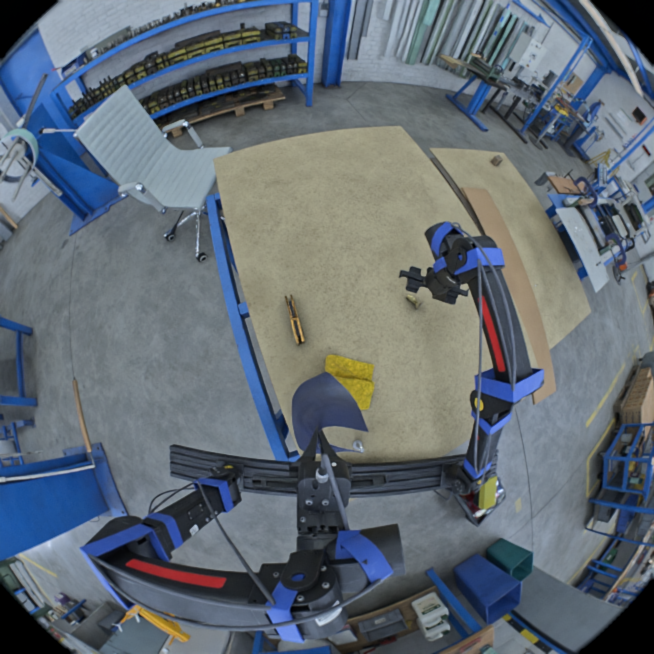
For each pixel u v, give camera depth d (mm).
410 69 2280
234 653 574
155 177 1122
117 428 1286
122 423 1301
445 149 1196
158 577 116
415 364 667
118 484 1175
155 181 1123
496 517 1298
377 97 2323
